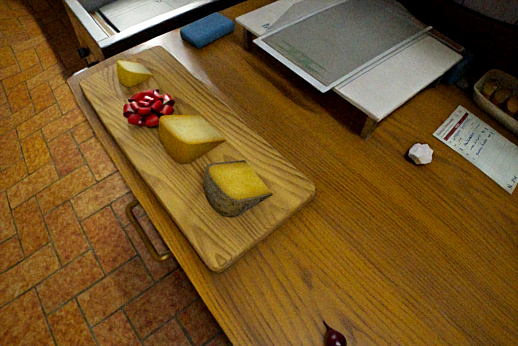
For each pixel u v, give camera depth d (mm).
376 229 380
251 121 488
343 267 354
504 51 519
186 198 386
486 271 344
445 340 303
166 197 387
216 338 1108
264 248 367
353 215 391
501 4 498
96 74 532
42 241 1316
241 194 360
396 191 412
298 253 363
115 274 1241
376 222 386
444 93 525
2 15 2542
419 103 510
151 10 862
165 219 390
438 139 464
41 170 1544
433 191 411
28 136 1689
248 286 342
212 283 344
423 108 503
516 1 486
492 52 536
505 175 423
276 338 312
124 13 860
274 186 396
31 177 1518
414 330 312
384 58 482
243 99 518
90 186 1488
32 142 1658
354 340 309
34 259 1264
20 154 1609
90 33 668
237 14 675
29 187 1482
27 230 1344
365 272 350
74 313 1142
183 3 880
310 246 368
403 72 462
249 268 353
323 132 473
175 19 701
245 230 361
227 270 352
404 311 324
